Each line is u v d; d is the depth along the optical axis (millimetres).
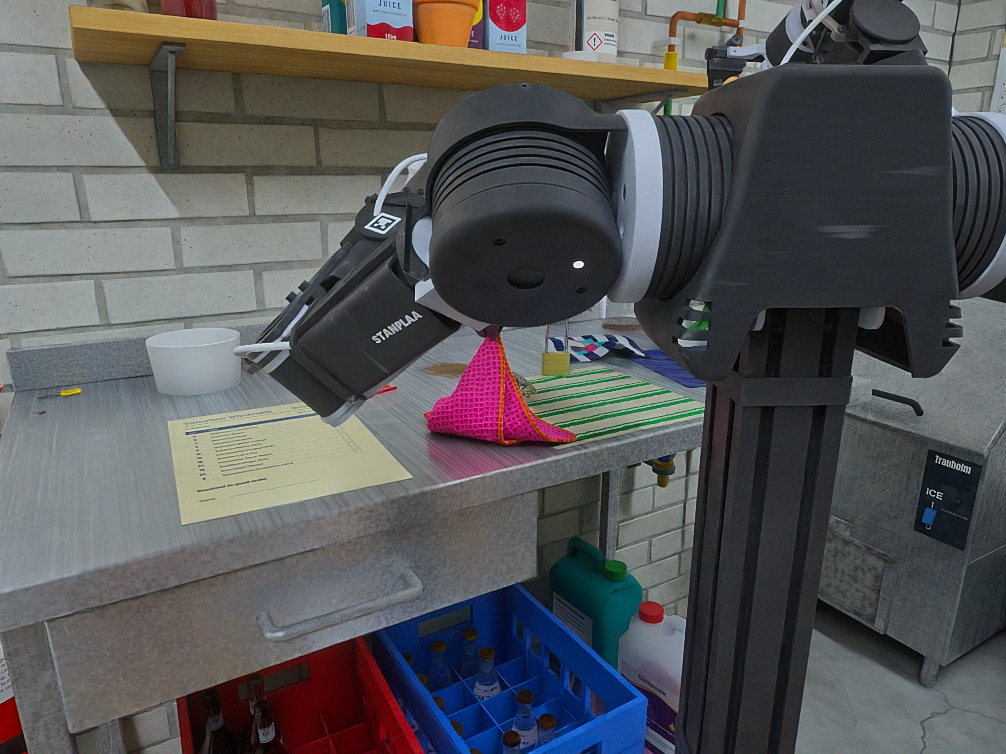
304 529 605
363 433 798
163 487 661
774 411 387
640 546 1745
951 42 1896
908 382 1619
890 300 346
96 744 1157
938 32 1862
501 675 1371
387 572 675
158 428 818
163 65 914
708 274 339
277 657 636
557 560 1608
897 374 1649
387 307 408
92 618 543
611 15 1170
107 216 980
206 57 883
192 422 833
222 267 1079
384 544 666
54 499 636
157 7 952
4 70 884
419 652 1332
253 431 804
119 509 617
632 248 338
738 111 337
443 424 775
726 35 1482
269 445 761
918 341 353
